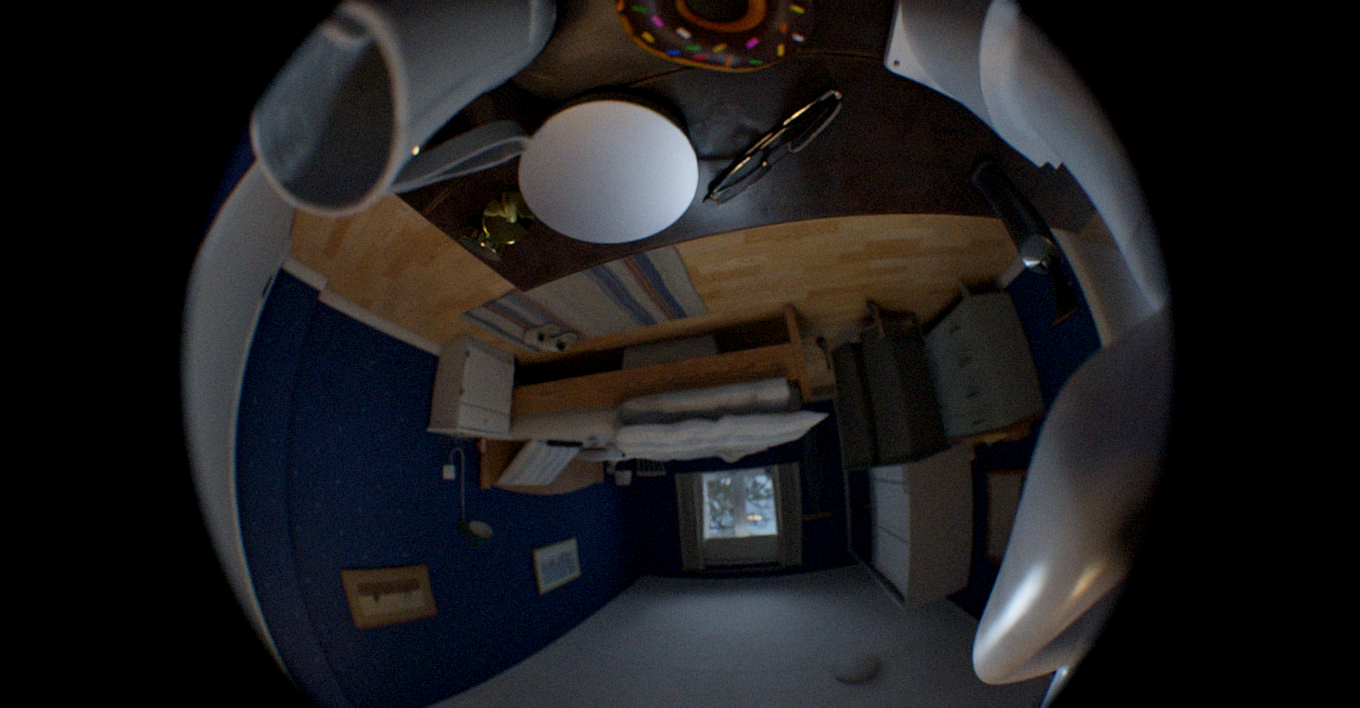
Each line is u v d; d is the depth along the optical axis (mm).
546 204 175
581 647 1694
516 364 1900
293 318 437
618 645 1796
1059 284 80
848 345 1564
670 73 115
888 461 1181
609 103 111
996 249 756
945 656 657
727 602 2646
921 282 1124
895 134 133
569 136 127
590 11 66
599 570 2664
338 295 738
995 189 114
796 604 2302
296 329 459
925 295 1239
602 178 163
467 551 1316
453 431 1261
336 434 697
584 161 147
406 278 837
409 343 1236
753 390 1249
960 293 1177
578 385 1572
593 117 118
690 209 233
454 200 174
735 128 156
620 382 1499
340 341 771
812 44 85
